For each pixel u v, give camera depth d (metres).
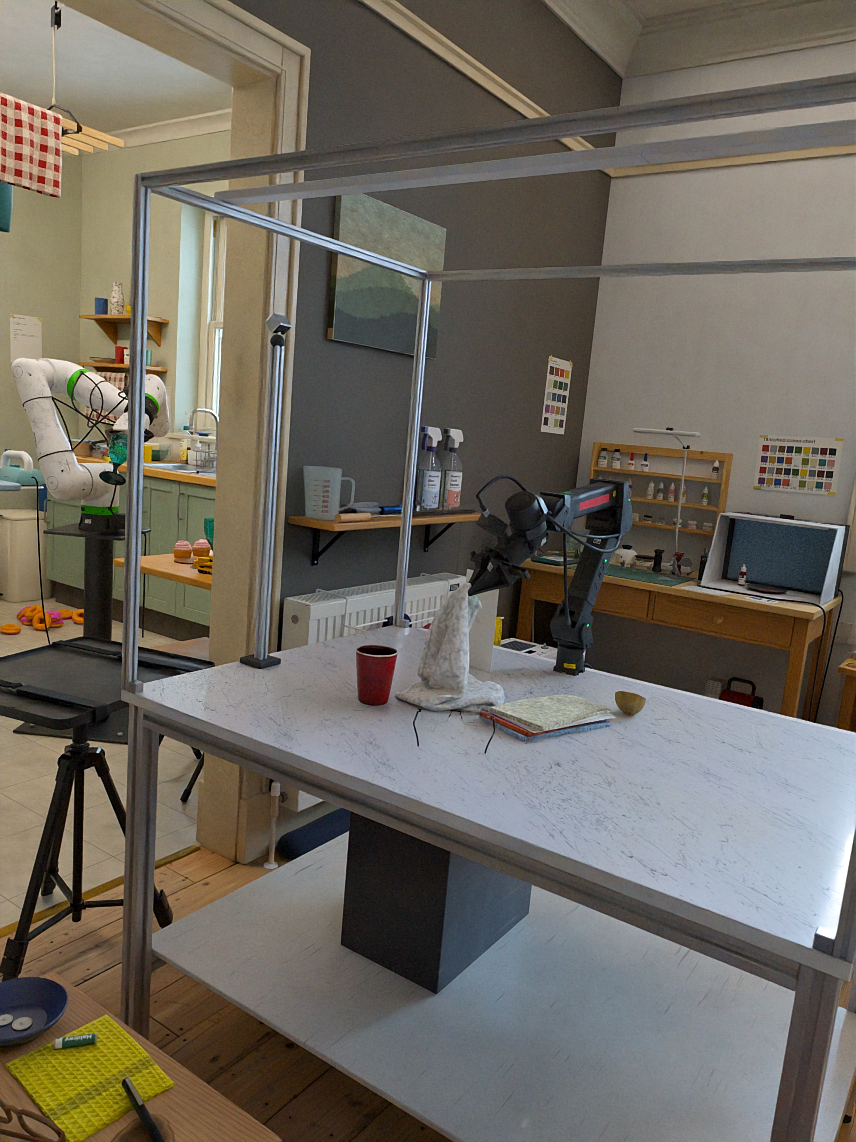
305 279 2.304
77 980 1.906
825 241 3.196
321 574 2.556
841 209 3.157
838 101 0.845
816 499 3.294
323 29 2.210
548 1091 1.386
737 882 1.049
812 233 3.219
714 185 3.403
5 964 1.865
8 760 3.006
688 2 3.223
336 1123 1.580
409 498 2.164
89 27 3.862
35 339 5.600
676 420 3.574
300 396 2.362
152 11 1.818
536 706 1.578
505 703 1.580
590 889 1.084
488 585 1.676
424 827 1.223
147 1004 1.677
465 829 1.161
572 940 1.807
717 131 3.378
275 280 2.194
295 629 2.373
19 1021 0.983
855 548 3.218
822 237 3.201
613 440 3.739
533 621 3.675
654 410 3.623
